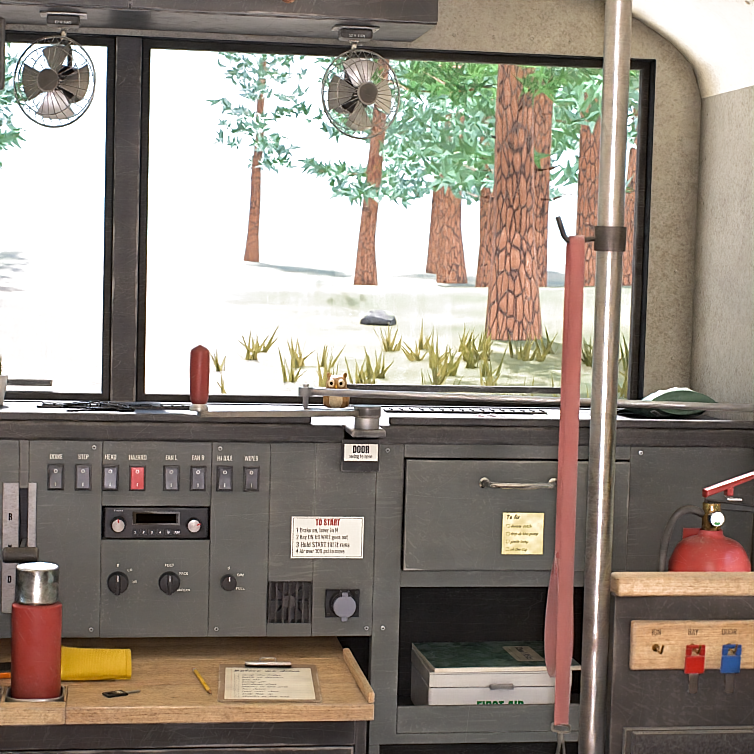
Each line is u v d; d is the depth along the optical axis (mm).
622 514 3157
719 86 3428
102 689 2848
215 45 3420
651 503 3176
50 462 3010
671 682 2132
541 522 3134
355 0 3136
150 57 3407
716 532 3074
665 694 2132
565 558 2098
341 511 3092
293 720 2786
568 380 2083
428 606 3406
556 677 2108
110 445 3023
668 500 3180
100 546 3034
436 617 3410
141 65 3407
